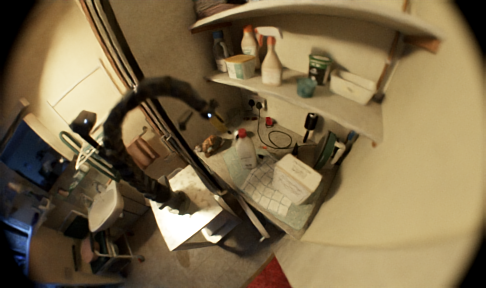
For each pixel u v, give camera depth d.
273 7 0.231
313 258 0.227
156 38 0.388
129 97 0.236
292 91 0.432
